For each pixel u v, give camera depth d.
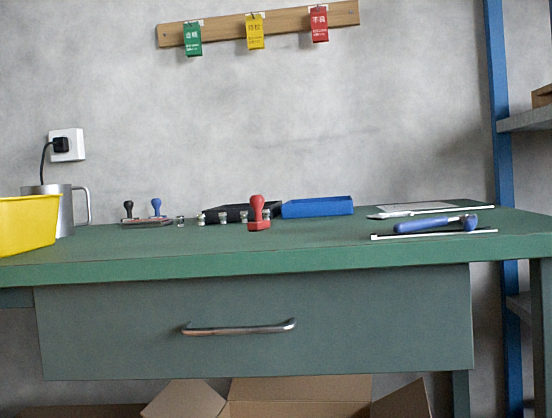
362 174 1.290
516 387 1.236
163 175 1.356
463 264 0.631
